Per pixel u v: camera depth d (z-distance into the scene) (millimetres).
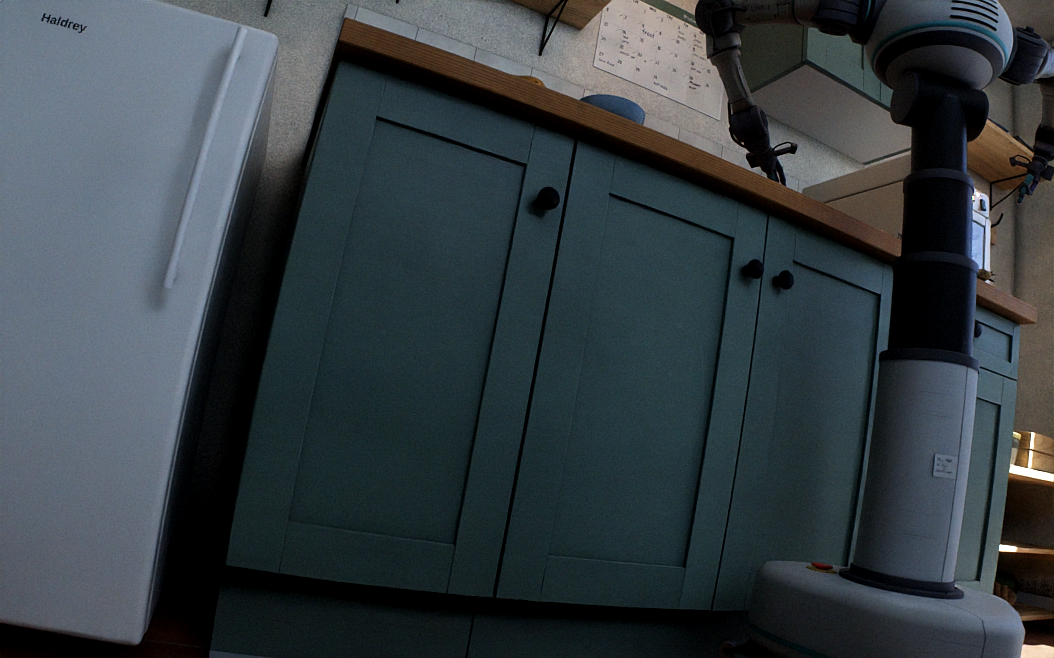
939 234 945
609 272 1068
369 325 922
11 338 710
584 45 1724
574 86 1696
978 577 1406
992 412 1453
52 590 707
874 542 904
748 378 1157
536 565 983
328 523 883
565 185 1040
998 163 2255
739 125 1278
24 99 725
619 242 1079
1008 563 2203
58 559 713
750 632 962
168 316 783
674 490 1090
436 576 926
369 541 895
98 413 744
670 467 1090
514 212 1014
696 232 1138
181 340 787
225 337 1355
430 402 948
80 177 749
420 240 957
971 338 918
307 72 1450
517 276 1000
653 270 1100
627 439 1062
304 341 880
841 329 1259
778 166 1372
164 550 901
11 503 697
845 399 1253
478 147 990
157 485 765
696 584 1088
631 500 1059
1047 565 2061
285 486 858
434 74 938
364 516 902
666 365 1098
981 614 736
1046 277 2302
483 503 959
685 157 1084
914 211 983
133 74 778
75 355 738
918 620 736
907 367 923
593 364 1048
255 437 848
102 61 763
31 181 726
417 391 942
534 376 1007
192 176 763
